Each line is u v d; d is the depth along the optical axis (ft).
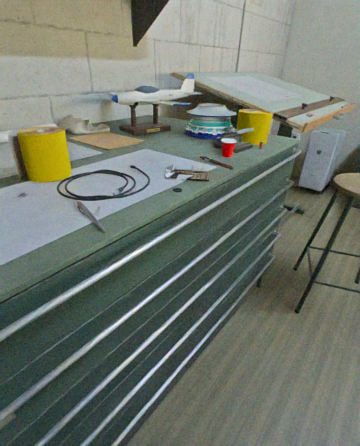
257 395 3.542
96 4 3.964
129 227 1.671
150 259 1.969
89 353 1.784
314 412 3.388
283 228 7.258
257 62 8.119
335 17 8.288
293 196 9.086
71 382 1.740
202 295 2.966
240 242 3.347
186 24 5.436
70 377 1.716
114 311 1.843
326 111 5.303
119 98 3.630
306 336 4.341
